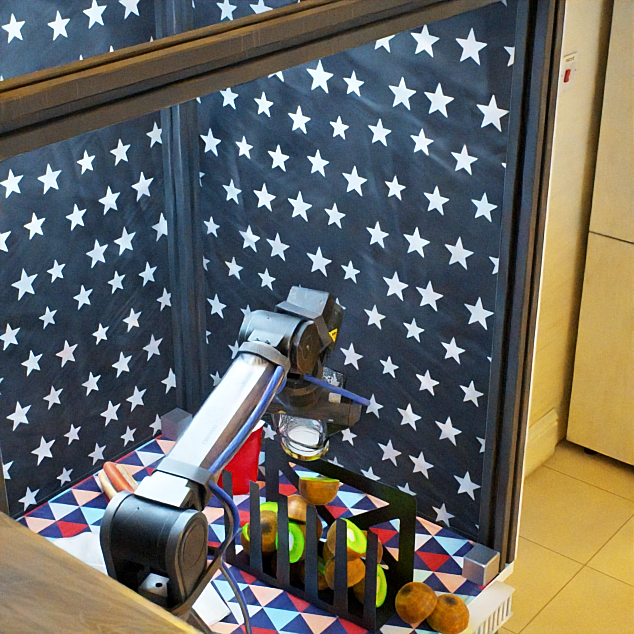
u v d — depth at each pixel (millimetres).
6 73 1551
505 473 1604
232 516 1127
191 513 1091
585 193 3196
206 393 2000
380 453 1798
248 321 1287
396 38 1523
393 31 1110
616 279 3185
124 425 1921
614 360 3275
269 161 1737
